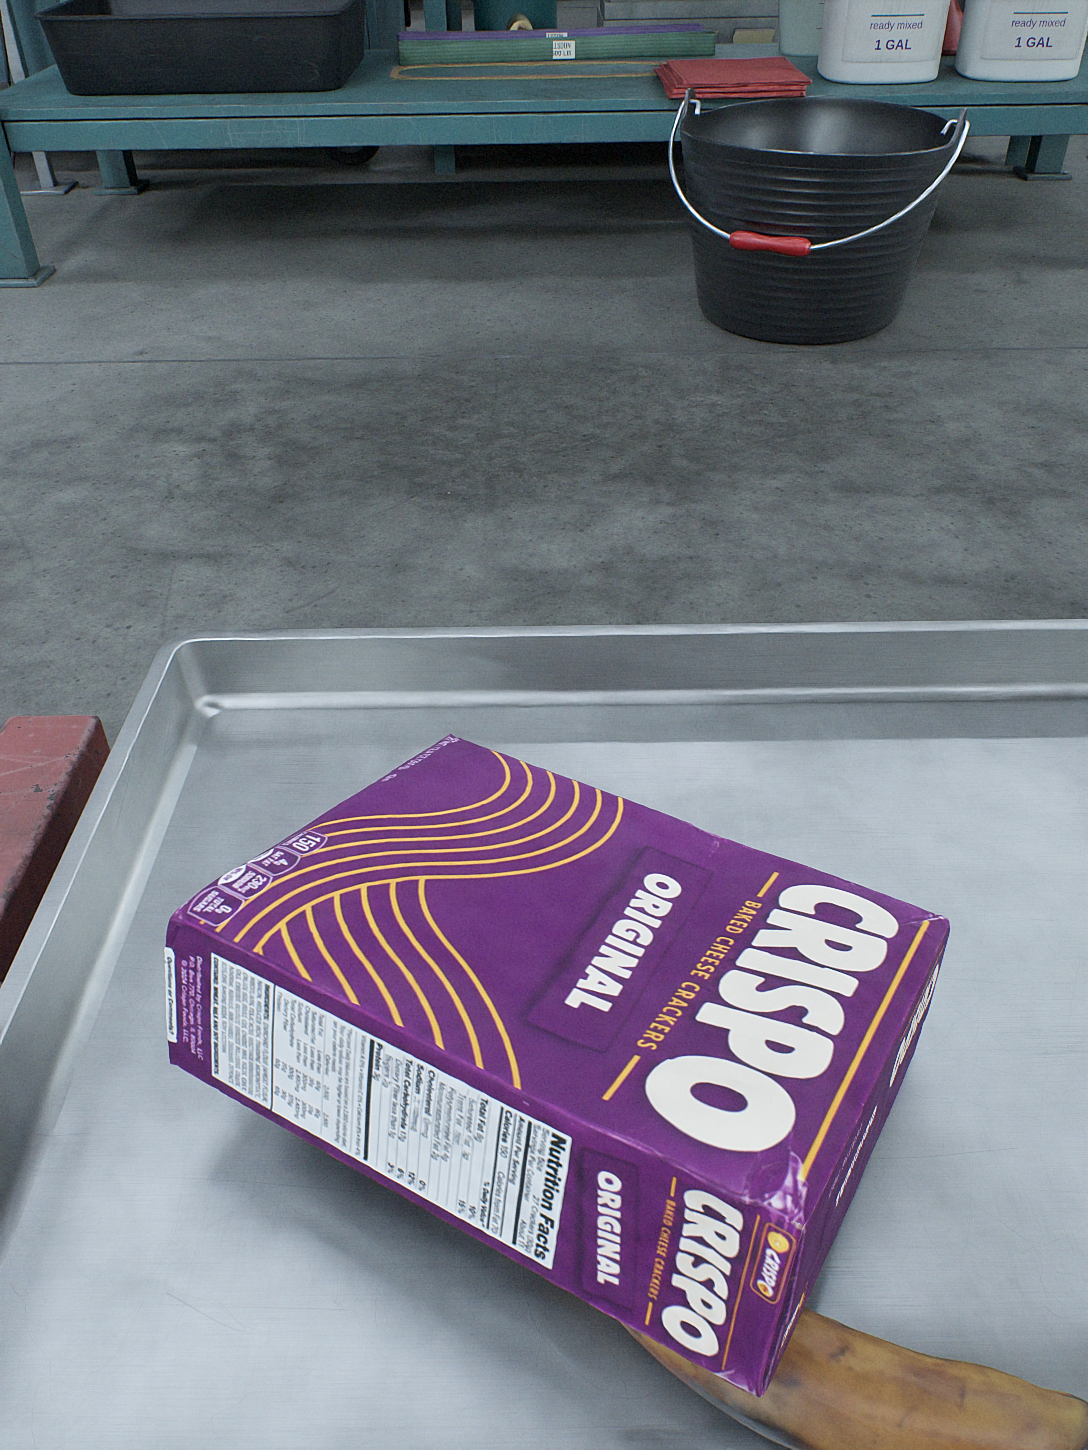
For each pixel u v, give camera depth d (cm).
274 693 60.0
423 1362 34.4
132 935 47.7
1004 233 180.8
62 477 117.8
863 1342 32.0
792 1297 28.6
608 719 58.7
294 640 58.6
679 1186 28.9
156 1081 42.2
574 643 58.7
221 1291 36.1
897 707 59.1
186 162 226.7
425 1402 33.5
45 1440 32.8
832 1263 36.5
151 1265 36.8
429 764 44.8
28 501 113.7
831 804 53.4
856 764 55.6
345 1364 34.3
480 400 131.9
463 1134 32.1
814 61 178.7
